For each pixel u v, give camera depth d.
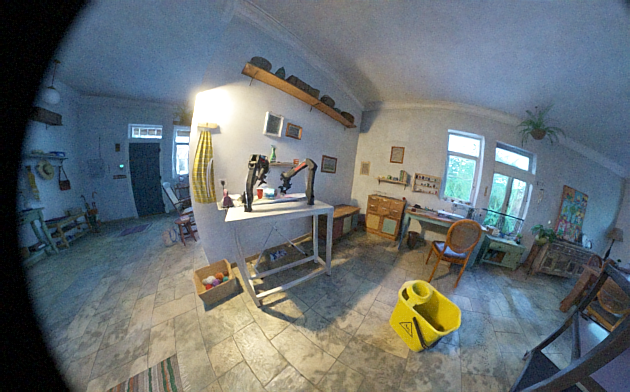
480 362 0.321
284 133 1.343
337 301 1.049
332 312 0.916
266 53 0.629
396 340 0.682
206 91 0.396
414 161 2.438
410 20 0.444
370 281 1.388
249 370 0.253
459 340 0.572
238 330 0.465
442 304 0.704
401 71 1.306
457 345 0.534
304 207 1.046
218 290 0.603
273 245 1.577
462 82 1.082
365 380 0.380
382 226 2.601
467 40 0.426
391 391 0.301
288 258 1.430
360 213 3.249
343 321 0.842
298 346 0.544
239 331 0.462
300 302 0.944
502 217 1.684
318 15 0.436
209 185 0.710
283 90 1.046
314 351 0.539
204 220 0.723
